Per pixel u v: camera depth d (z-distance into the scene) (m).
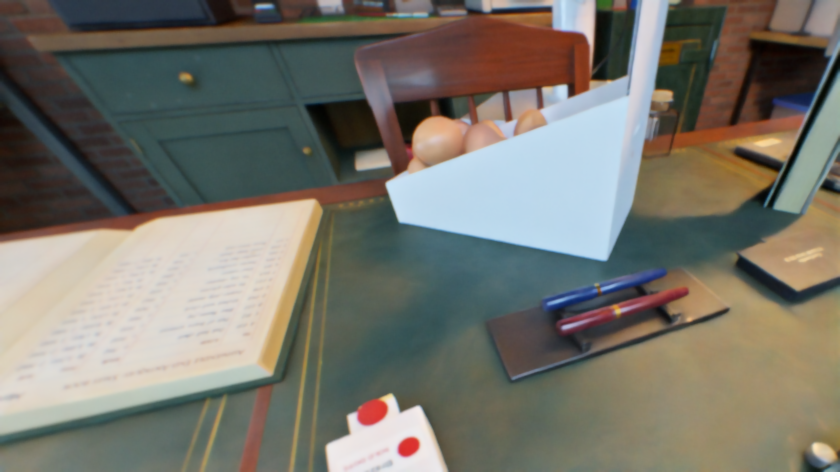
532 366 0.259
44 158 1.393
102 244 0.380
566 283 0.340
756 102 2.398
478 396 0.248
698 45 1.521
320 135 1.339
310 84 1.187
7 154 1.350
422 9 1.410
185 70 1.065
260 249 0.354
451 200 0.381
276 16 1.107
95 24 0.969
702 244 0.387
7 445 0.227
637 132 0.339
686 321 0.291
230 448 0.223
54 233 0.425
